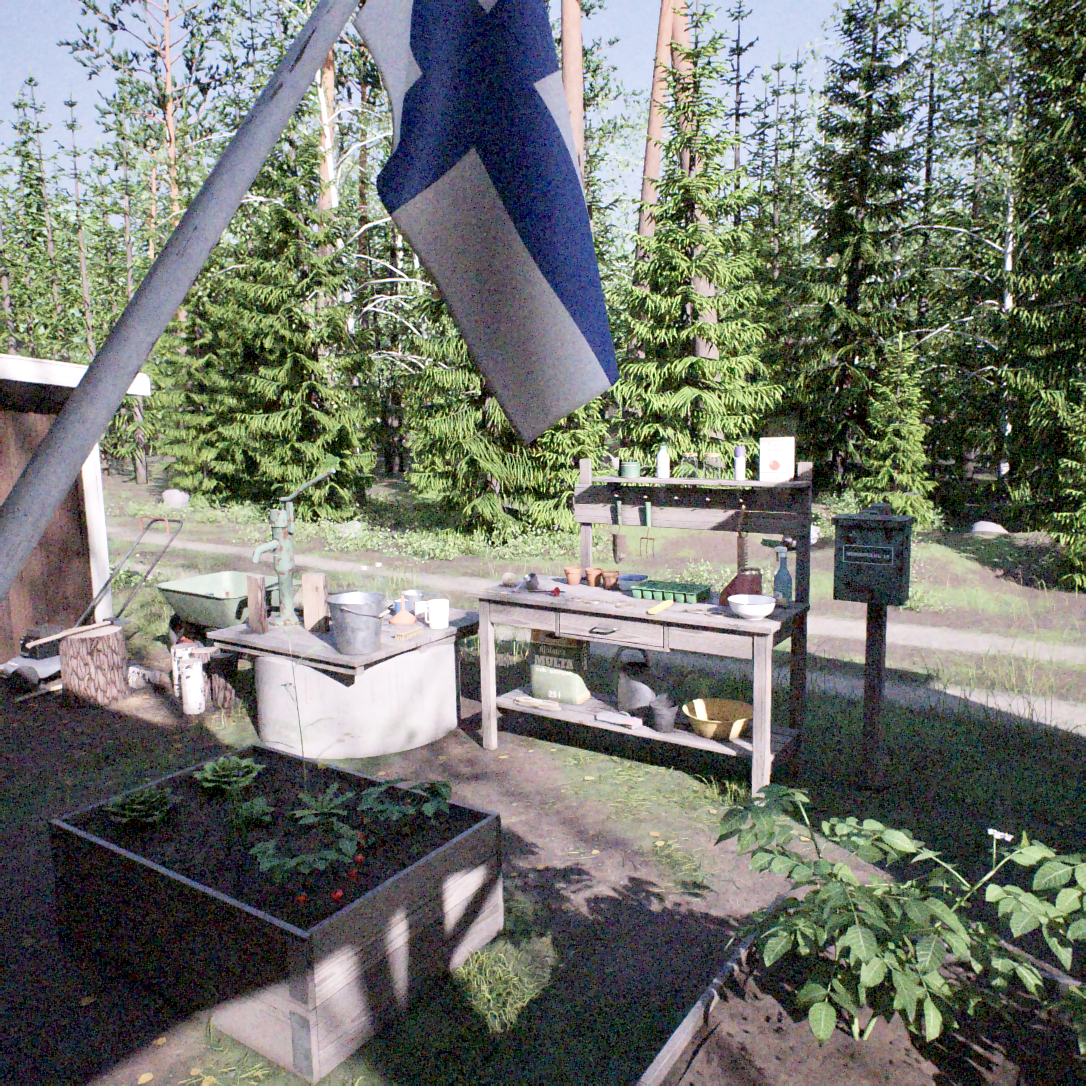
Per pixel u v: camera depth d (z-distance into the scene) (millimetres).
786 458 3908
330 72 20109
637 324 12412
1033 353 15075
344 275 14030
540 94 928
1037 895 1763
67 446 579
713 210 12385
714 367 12258
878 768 3936
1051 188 11281
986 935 1816
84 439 587
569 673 4466
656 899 3107
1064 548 8955
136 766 4402
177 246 640
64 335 27409
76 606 6517
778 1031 1891
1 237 24439
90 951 2849
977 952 1681
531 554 10566
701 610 3917
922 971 1582
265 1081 2292
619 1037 2427
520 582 4656
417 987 2590
